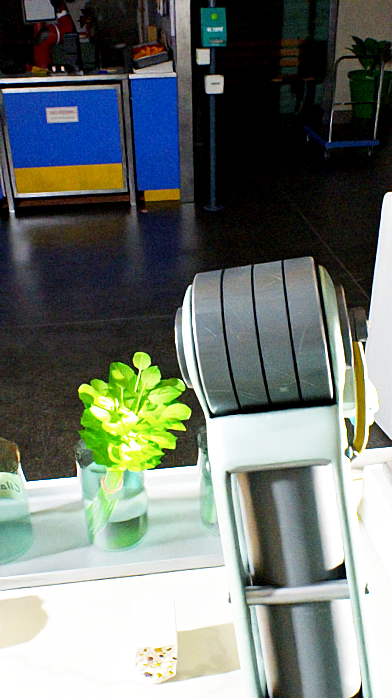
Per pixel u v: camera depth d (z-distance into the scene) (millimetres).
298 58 7382
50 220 4663
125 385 743
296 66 7576
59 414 2645
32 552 813
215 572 785
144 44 5244
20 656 694
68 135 4673
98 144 4728
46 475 2330
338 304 288
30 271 3890
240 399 289
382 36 7564
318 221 4551
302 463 288
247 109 7740
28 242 4299
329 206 4825
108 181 4864
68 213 4788
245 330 277
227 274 296
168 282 3723
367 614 291
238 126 7228
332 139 5902
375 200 4927
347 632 307
